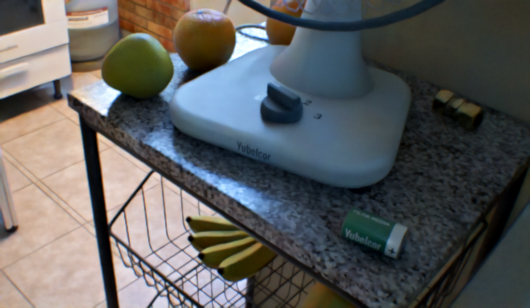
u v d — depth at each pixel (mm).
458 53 664
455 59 669
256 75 604
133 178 1921
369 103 568
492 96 655
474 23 635
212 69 656
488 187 514
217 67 620
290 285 1031
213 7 2172
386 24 454
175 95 558
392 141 512
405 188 505
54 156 1997
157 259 1611
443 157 552
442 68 686
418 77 715
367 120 539
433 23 670
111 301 800
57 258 1584
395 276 413
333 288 441
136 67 577
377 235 418
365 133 519
